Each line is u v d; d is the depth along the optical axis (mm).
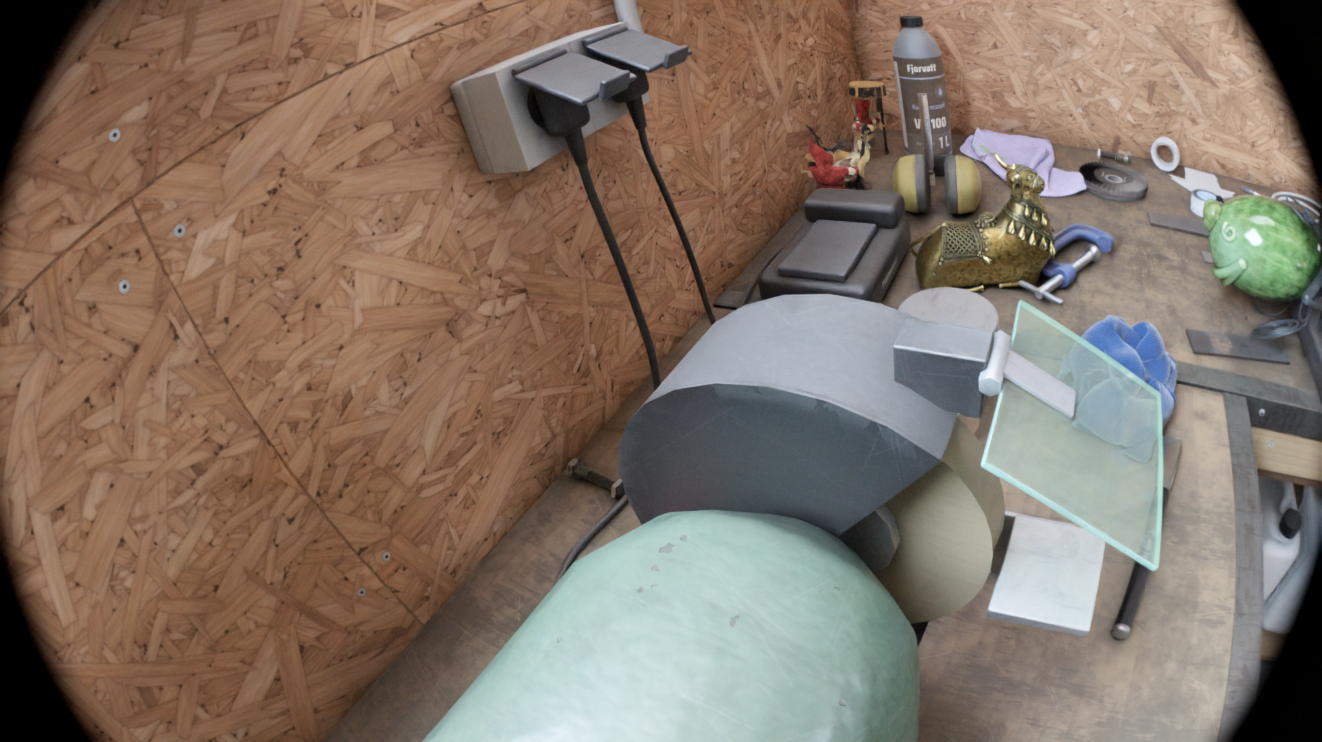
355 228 363
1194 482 347
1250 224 377
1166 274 550
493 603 459
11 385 176
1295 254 334
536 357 519
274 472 337
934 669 327
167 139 240
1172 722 221
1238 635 234
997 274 599
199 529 292
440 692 396
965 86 951
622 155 562
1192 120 691
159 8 205
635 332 624
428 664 419
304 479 357
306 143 319
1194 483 346
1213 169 710
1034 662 303
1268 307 431
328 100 323
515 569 483
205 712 284
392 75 356
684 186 650
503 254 471
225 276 293
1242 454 338
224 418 304
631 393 635
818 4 869
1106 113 806
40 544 191
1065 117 865
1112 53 728
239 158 284
